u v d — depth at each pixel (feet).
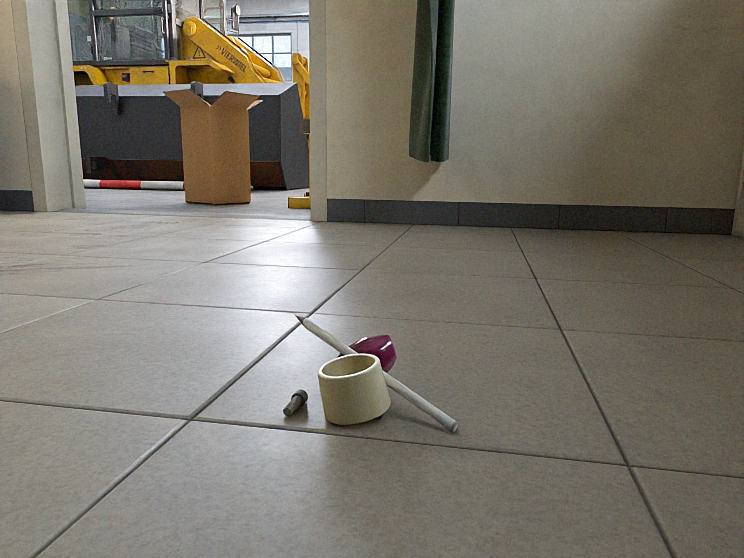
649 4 4.978
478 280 2.970
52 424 1.283
